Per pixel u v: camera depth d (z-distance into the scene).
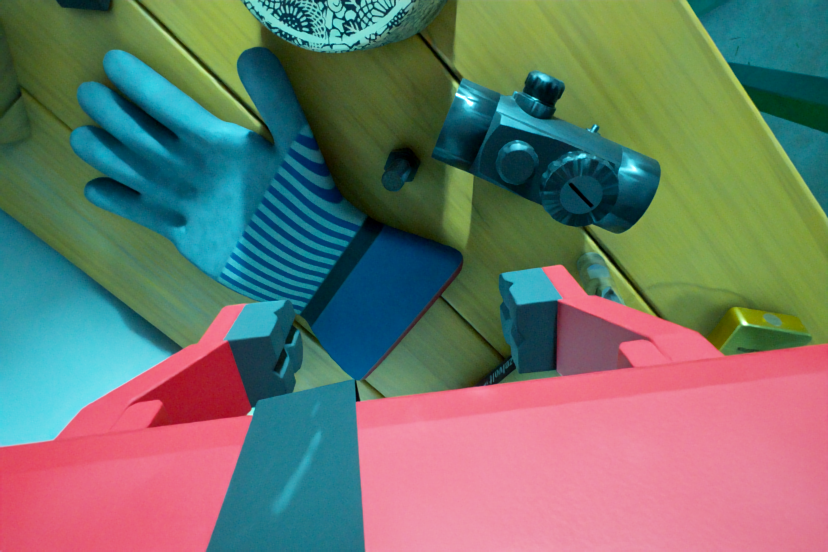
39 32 0.248
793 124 1.004
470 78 0.225
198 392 0.081
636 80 0.214
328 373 0.339
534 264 0.269
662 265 0.256
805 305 0.254
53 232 0.314
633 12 0.201
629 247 0.254
